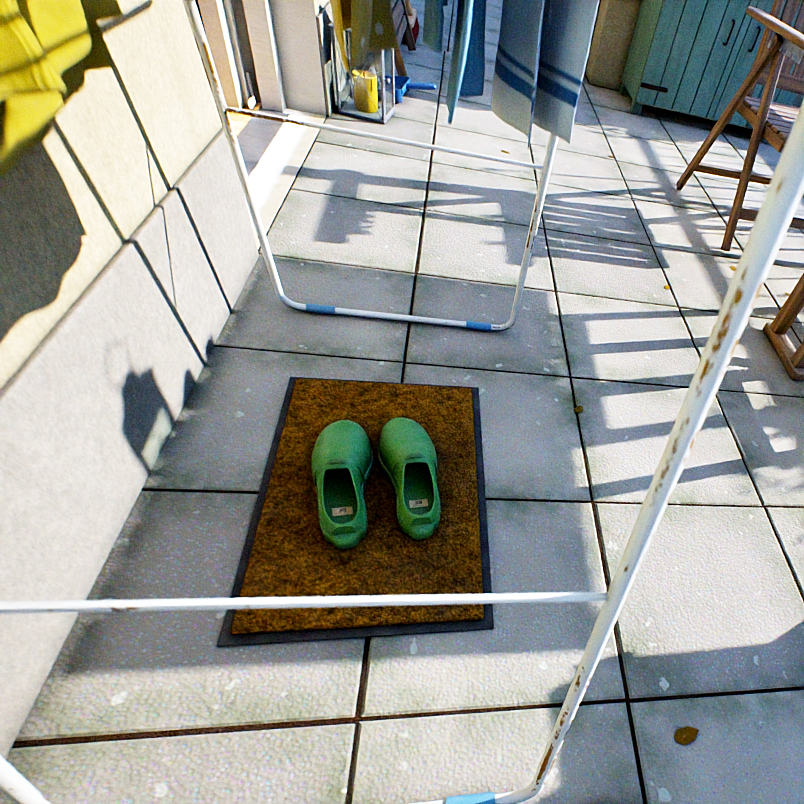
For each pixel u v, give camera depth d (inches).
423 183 73.84
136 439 34.40
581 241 72.86
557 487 43.50
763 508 47.20
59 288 27.44
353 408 43.36
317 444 37.70
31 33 13.04
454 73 21.11
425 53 113.94
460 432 44.22
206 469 37.52
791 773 32.73
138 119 33.38
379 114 83.00
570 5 21.24
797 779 32.57
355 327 50.89
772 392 59.25
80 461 29.11
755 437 53.38
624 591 17.13
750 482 48.93
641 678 34.57
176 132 38.01
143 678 28.53
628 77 121.20
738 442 52.30
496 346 53.76
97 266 30.32
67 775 25.28
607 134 105.36
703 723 33.55
